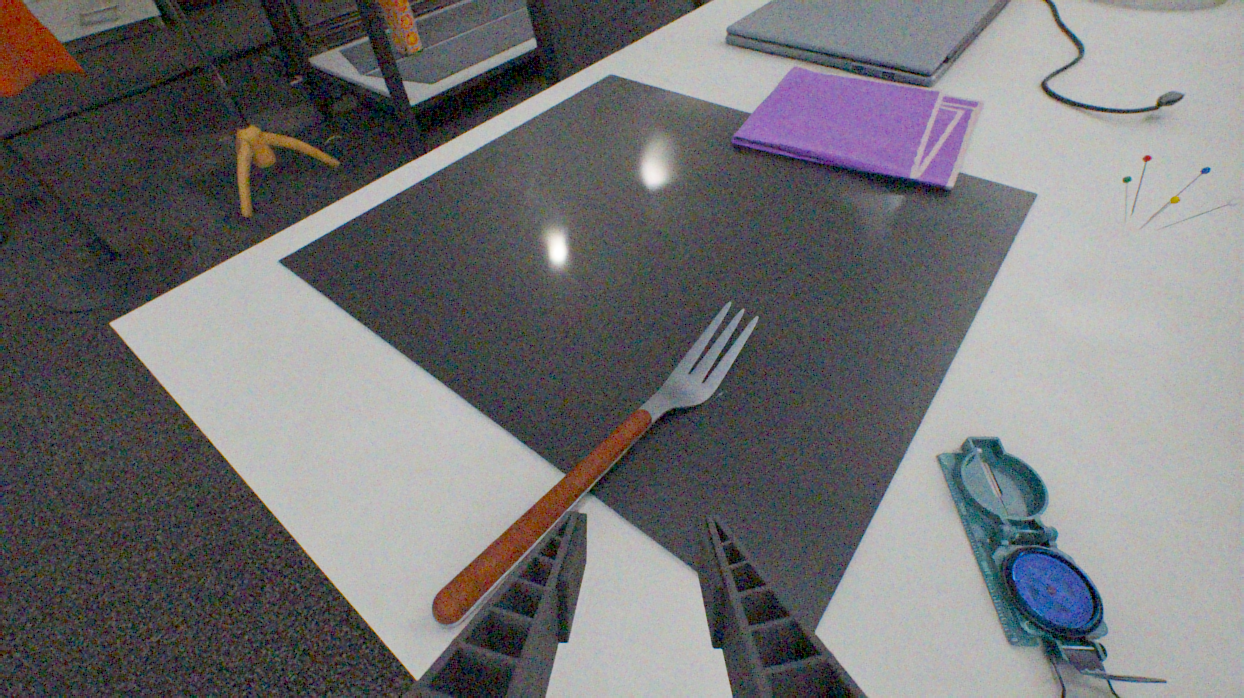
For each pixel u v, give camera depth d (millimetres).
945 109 463
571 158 443
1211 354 282
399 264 362
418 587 223
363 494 252
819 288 327
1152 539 221
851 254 346
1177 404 263
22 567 1003
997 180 396
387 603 219
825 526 230
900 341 296
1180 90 473
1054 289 319
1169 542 220
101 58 2794
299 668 869
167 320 339
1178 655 194
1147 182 385
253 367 309
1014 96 480
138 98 2426
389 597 221
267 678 861
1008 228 356
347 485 256
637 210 390
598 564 225
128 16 2915
